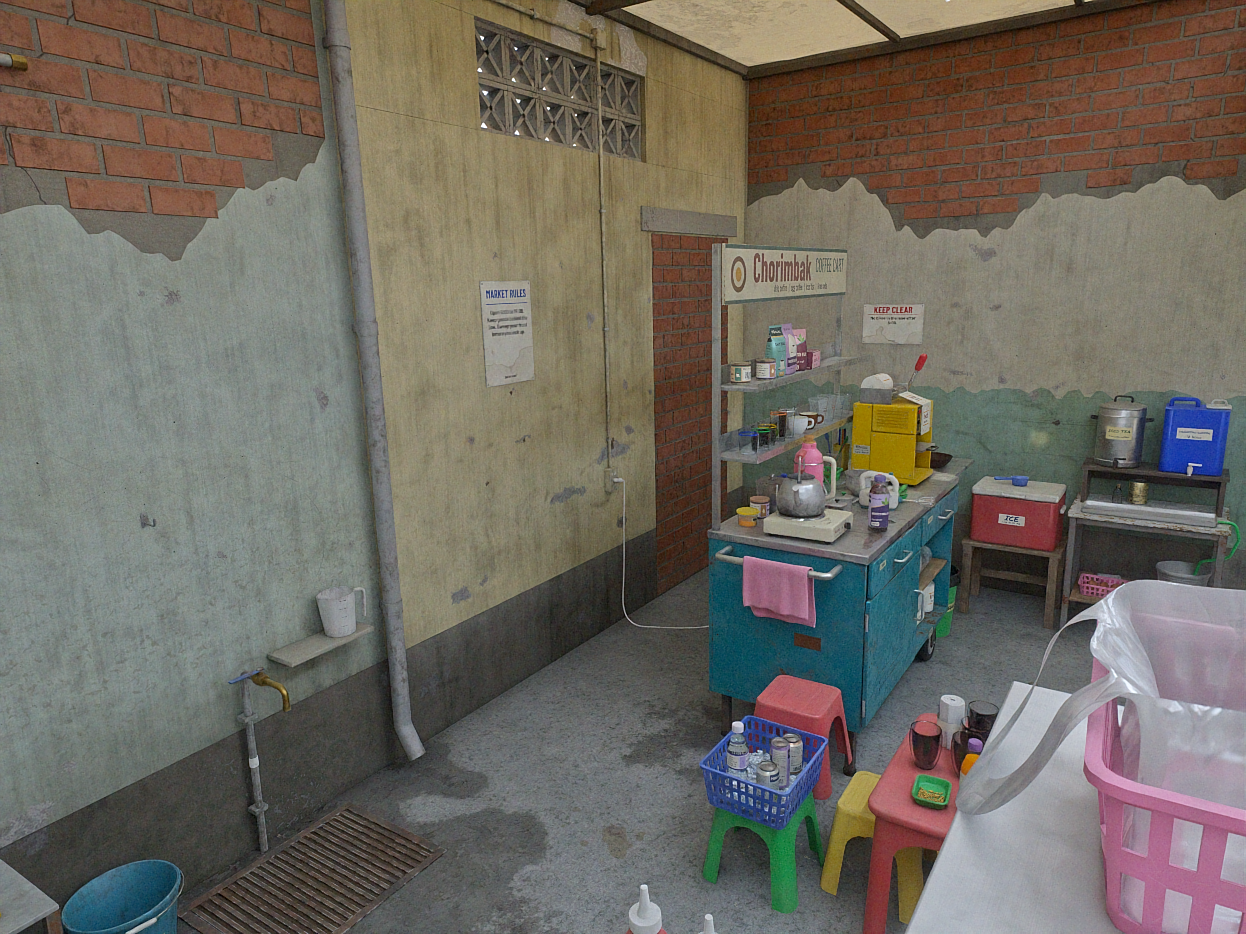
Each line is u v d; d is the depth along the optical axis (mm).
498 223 3351
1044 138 4208
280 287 2581
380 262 2885
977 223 4446
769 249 3172
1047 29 4115
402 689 3053
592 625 4216
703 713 3468
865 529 3064
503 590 3607
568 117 3697
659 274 4398
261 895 2506
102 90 2127
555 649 3971
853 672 2890
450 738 3327
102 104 2132
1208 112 3844
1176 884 449
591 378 3990
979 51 4289
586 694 3649
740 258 2977
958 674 3765
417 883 2536
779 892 2386
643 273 4276
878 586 2872
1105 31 3996
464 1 3090
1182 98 3885
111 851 2343
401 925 2376
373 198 2835
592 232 3879
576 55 3703
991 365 4543
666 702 3564
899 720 3387
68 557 2169
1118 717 698
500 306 3402
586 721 3427
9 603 2073
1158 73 3915
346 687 2952
